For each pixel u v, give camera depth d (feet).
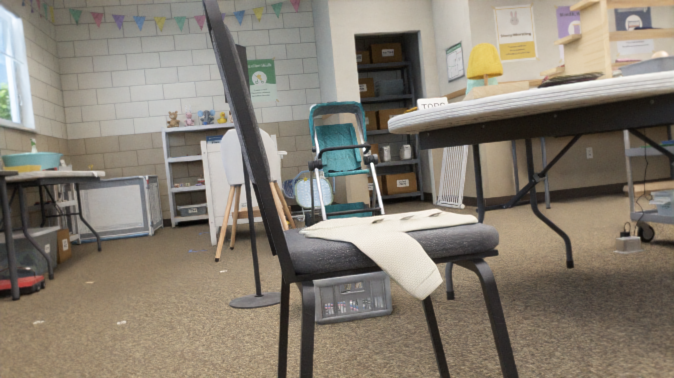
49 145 21.397
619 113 5.262
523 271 9.096
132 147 24.297
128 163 24.285
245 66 8.984
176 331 7.549
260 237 17.271
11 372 6.487
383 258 3.236
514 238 12.425
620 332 5.835
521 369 5.128
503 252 10.904
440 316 7.045
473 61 6.162
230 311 8.357
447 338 6.185
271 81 25.207
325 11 22.319
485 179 19.258
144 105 24.338
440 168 22.493
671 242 10.262
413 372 5.310
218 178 16.413
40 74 21.216
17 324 8.859
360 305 7.267
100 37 23.979
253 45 25.052
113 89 24.114
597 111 5.452
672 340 5.469
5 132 17.338
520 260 9.988
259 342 6.707
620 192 20.101
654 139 20.302
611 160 20.037
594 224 13.303
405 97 24.901
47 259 13.009
